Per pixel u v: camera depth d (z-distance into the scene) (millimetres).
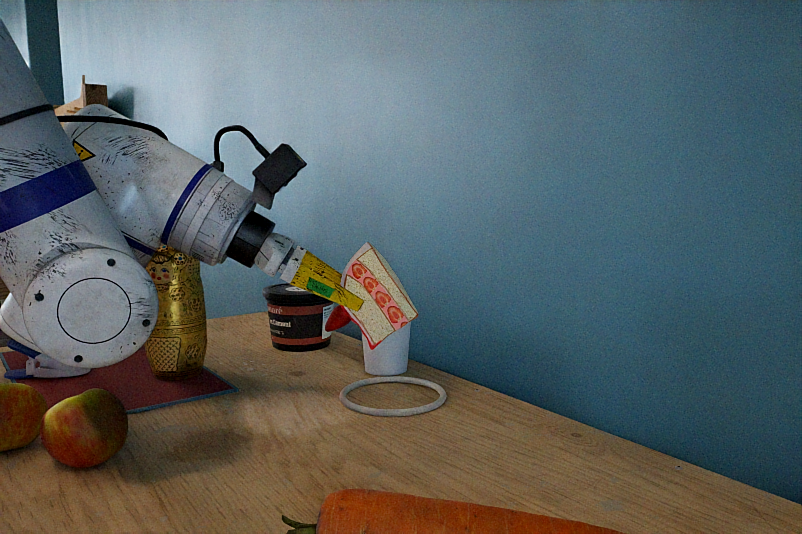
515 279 835
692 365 650
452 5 885
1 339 1462
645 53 662
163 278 819
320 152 1204
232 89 1502
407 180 999
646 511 524
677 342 661
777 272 578
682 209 644
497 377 877
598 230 726
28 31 3843
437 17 911
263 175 686
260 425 704
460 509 426
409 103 979
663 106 651
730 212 607
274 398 789
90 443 582
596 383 747
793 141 558
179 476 586
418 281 999
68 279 506
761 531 494
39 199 498
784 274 573
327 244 1213
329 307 1008
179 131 1821
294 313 977
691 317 647
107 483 573
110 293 521
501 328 863
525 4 782
